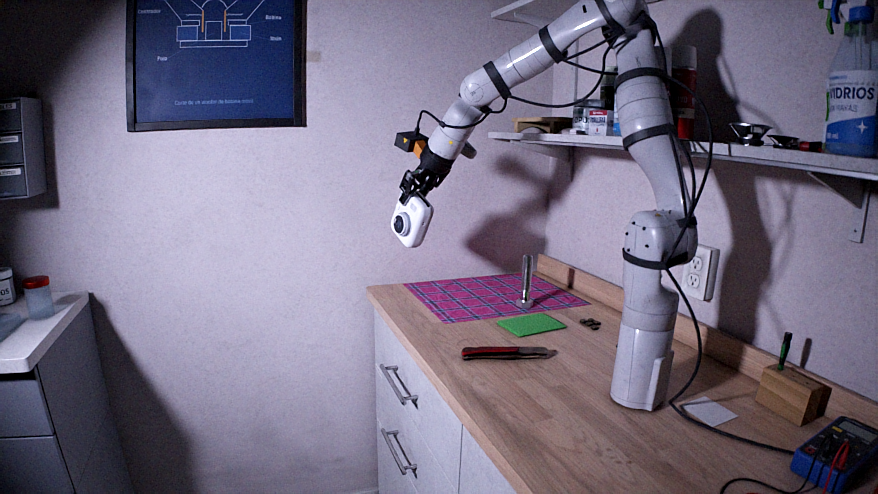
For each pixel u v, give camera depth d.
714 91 0.963
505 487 0.730
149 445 1.358
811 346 0.783
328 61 1.296
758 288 0.901
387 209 1.451
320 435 1.546
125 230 1.212
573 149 1.467
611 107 1.172
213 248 1.306
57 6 1.015
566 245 1.547
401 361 1.238
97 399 1.162
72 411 0.974
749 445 0.666
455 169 1.495
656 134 0.743
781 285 0.847
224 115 1.230
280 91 1.265
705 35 0.961
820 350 0.764
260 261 1.359
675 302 0.750
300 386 1.485
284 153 1.315
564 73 1.477
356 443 1.598
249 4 1.182
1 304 1.019
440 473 1.015
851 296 0.704
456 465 0.923
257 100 1.250
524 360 0.992
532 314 1.230
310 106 1.309
